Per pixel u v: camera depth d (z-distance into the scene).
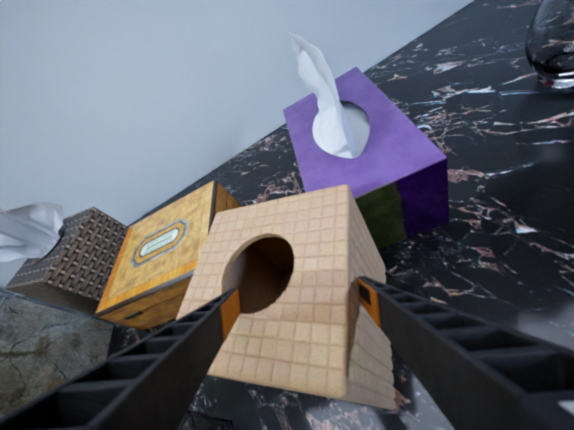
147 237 0.402
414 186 0.220
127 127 0.493
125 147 0.517
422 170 0.208
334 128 0.273
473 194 0.273
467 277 0.232
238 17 0.419
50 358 0.339
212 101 0.497
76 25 0.381
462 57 0.408
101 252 0.441
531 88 0.314
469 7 0.479
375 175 0.226
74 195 0.560
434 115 0.365
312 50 0.235
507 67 0.351
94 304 0.442
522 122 0.294
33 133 0.463
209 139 0.546
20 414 0.055
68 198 0.562
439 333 0.071
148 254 0.371
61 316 0.376
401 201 0.232
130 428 0.056
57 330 0.363
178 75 0.454
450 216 0.271
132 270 0.367
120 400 0.055
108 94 0.449
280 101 0.527
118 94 0.453
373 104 0.286
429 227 0.269
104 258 0.443
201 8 0.401
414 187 0.221
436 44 0.462
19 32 0.373
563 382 0.057
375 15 0.463
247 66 0.470
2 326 0.314
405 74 0.454
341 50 0.489
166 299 0.337
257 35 0.442
